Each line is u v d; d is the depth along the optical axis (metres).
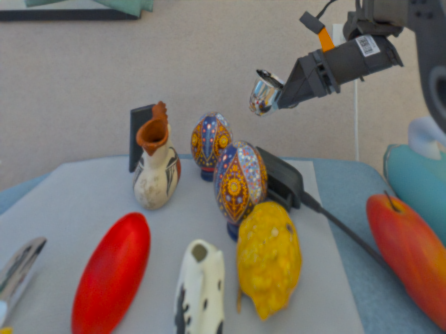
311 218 0.419
